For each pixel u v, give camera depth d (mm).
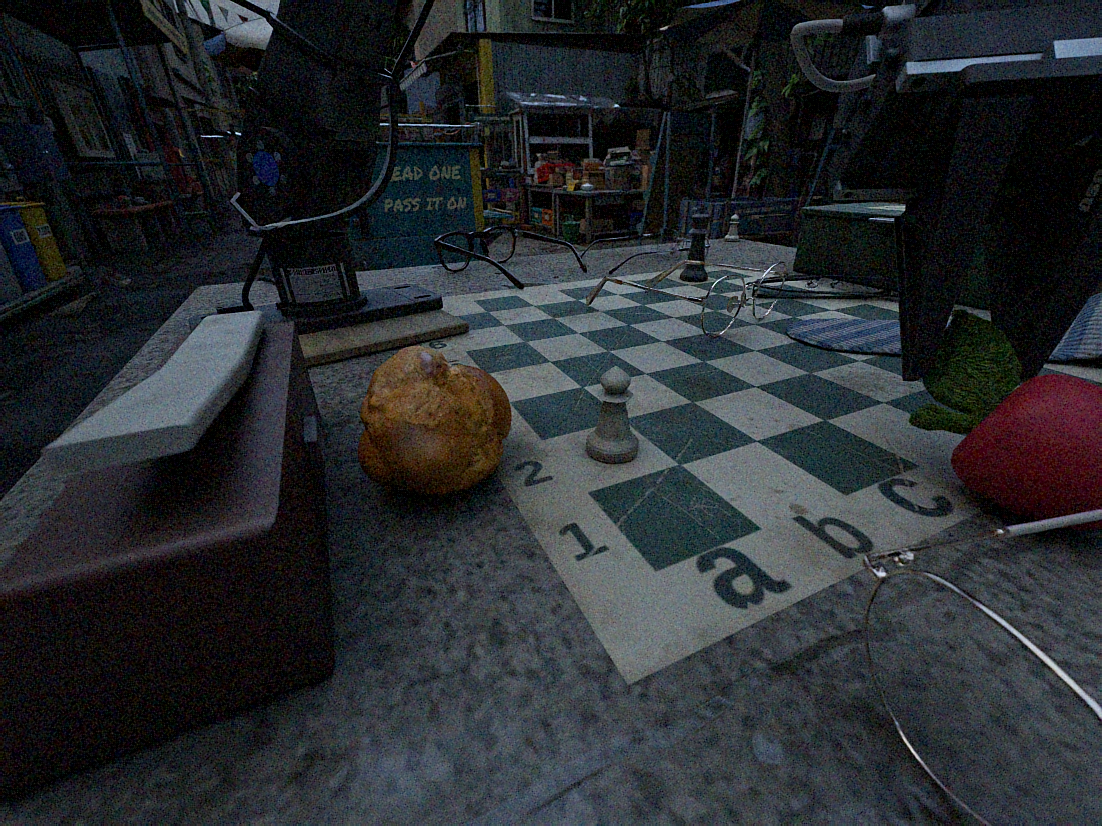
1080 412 155
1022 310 187
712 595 150
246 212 333
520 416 258
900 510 185
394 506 191
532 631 139
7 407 1916
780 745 111
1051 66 145
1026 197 189
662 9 7834
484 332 389
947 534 173
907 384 288
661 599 148
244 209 333
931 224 193
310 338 354
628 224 5878
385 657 133
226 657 110
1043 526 129
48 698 96
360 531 179
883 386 286
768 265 627
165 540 96
